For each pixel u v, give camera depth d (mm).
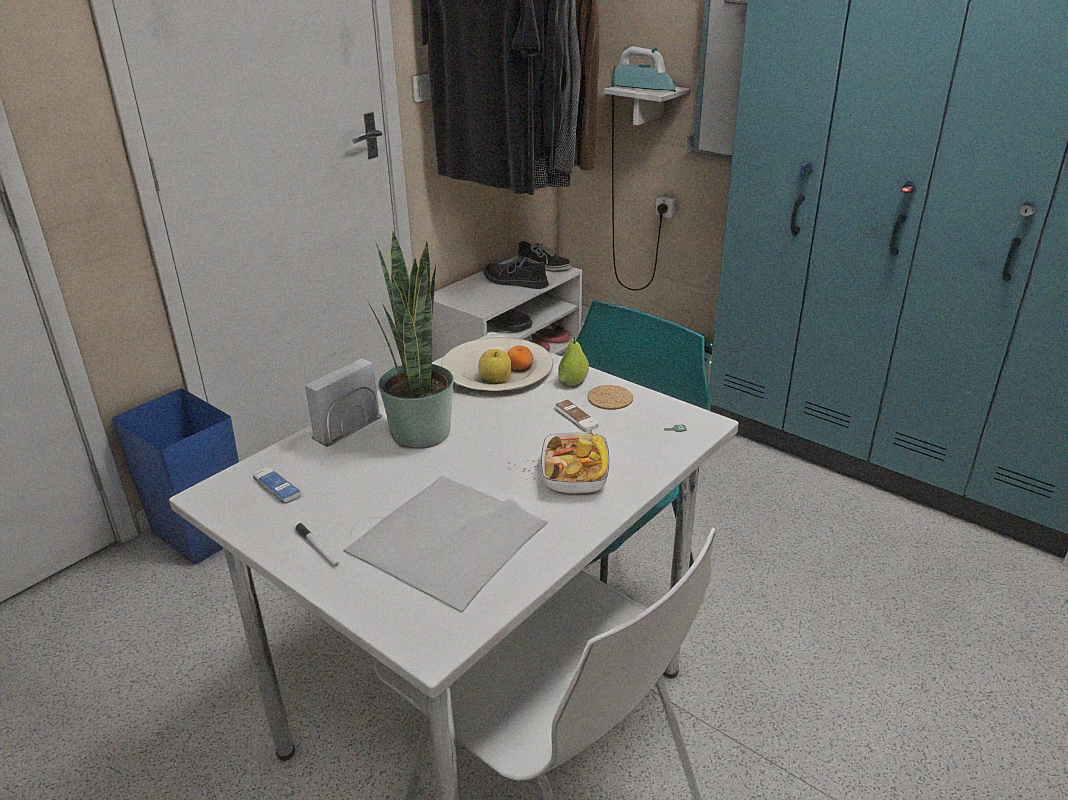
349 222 2921
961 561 2509
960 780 1889
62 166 2149
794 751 1959
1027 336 2305
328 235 2870
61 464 2396
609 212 3625
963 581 2436
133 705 2086
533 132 2738
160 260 2417
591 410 1843
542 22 2646
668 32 3126
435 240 3269
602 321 2195
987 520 2629
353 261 2990
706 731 2009
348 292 3017
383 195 3001
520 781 1899
